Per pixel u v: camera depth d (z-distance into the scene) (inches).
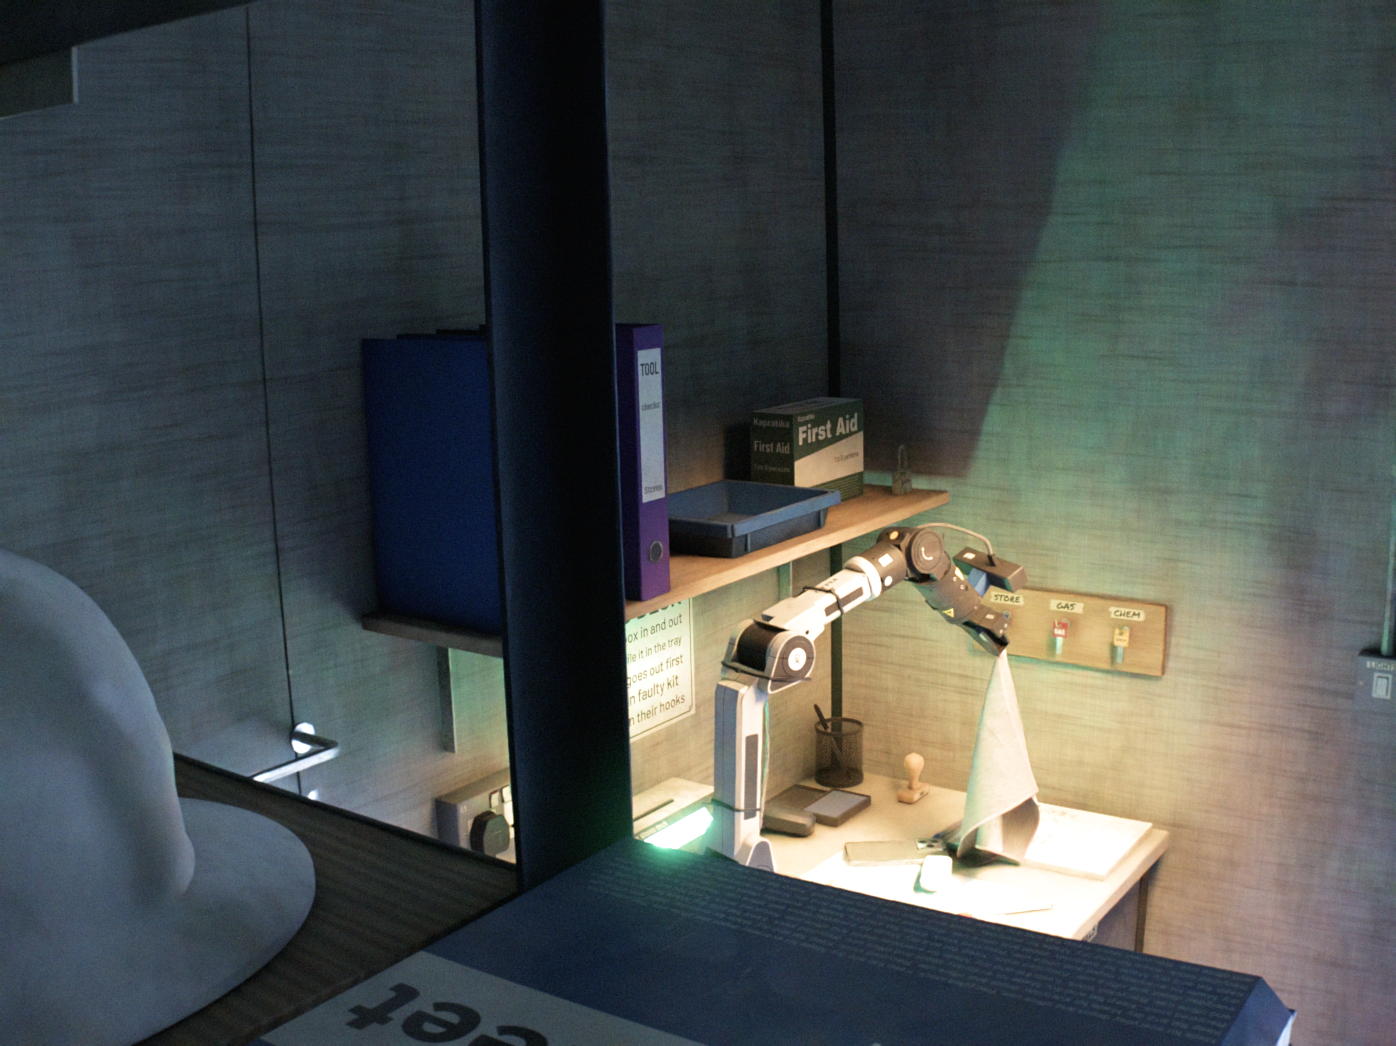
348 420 67.13
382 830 23.22
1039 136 88.28
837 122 96.04
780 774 99.59
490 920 15.98
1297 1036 87.75
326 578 66.94
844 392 99.32
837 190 96.95
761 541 79.47
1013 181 89.80
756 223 91.44
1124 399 88.17
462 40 70.26
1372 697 80.84
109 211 56.01
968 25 89.54
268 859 20.86
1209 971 14.18
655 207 83.40
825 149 96.86
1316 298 80.36
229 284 61.09
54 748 16.92
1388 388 78.83
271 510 64.07
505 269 18.41
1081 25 85.39
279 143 62.33
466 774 75.41
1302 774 85.31
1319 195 79.19
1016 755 82.20
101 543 57.27
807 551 81.27
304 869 21.07
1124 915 87.64
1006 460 93.39
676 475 87.29
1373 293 78.41
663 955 15.13
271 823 22.74
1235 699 87.12
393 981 14.63
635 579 69.84
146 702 19.06
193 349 59.98
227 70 59.69
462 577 65.56
